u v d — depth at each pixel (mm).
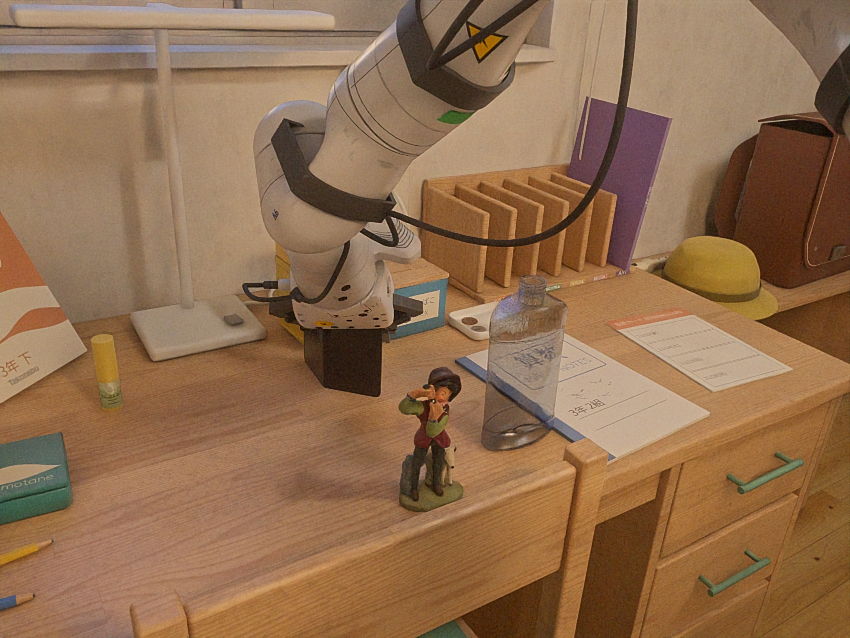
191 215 1016
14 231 906
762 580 1144
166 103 883
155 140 952
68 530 632
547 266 1201
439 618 613
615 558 956
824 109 302
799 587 1589
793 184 1388
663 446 794
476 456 760
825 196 1365
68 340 890
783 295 1417
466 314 1062
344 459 744
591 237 1248
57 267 949
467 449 770
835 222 1426
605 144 1243
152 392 839
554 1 1187
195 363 904
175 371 884
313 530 648
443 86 391
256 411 815
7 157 871
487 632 1292
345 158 444
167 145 905
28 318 853
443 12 373
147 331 936
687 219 1608
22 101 856
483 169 1255
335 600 535
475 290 1116
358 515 669
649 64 1364
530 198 1206
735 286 1310
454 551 588
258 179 497
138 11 710
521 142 1276
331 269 582
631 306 1132
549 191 1240
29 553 602
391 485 710
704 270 1318
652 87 1392
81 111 893
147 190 972
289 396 846
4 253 850
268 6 1019
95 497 672
